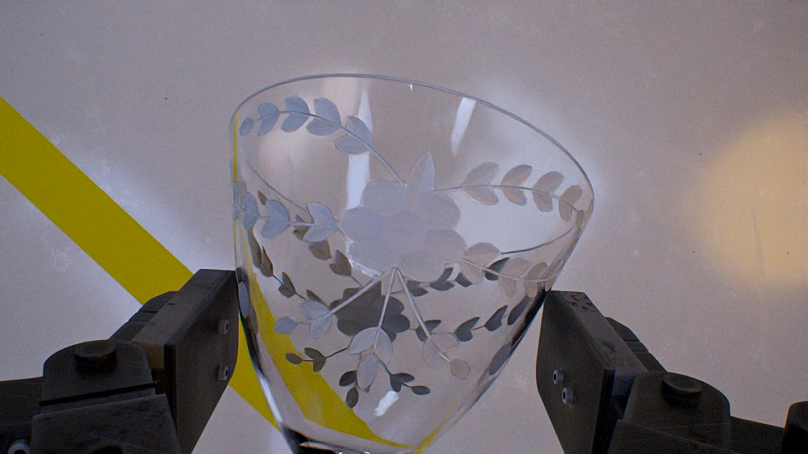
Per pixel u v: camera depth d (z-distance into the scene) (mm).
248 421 324
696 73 364
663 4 367
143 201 333
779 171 360
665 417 78
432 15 357
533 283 110
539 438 334
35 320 323
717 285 350
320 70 348
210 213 335
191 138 339
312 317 99
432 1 357
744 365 346
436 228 98
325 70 348
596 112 357
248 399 325
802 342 350
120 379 78
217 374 115
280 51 348
